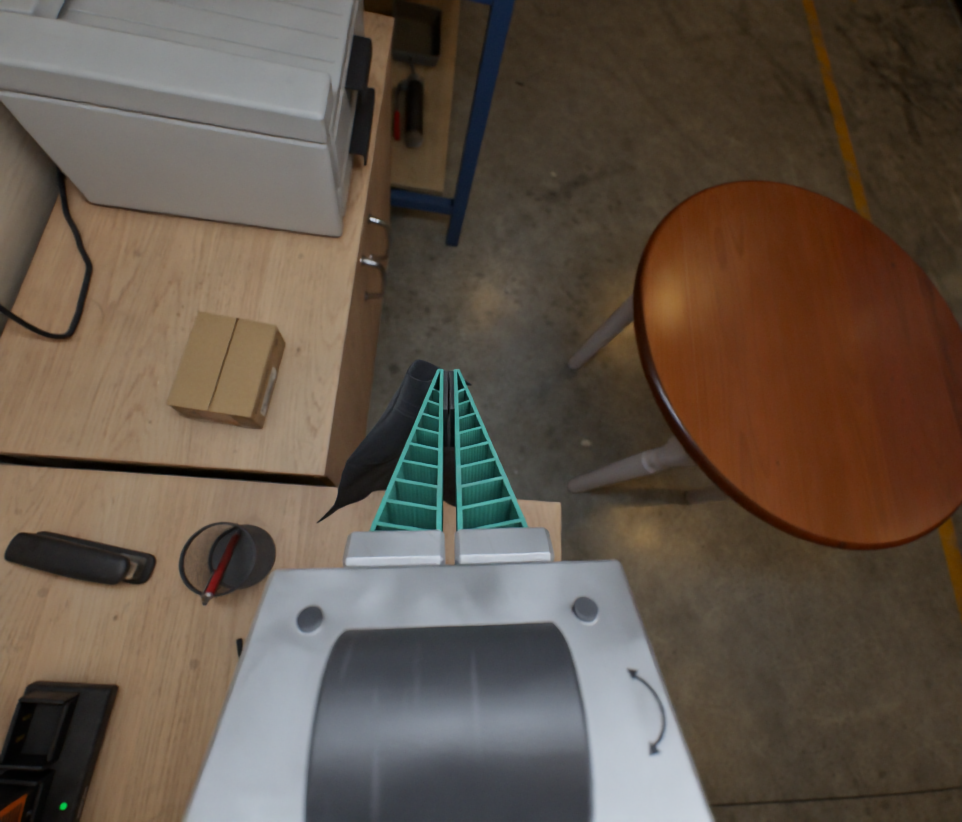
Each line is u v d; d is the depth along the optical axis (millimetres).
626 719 89
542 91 2003
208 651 563
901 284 985
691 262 887
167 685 545
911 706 1496
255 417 575
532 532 135
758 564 1539
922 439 869
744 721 1379
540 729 74
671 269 872
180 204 646
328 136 551
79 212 651
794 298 912
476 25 2047
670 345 819
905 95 2549
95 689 513
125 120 516
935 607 1622
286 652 98
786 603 1517
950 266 2188
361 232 737
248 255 681
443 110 1576
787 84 2366
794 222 977
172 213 665
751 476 772
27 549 518
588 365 1638
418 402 231
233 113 504
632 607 109
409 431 244
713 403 801
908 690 1510
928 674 1541
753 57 2378
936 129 2509
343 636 89
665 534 1507
